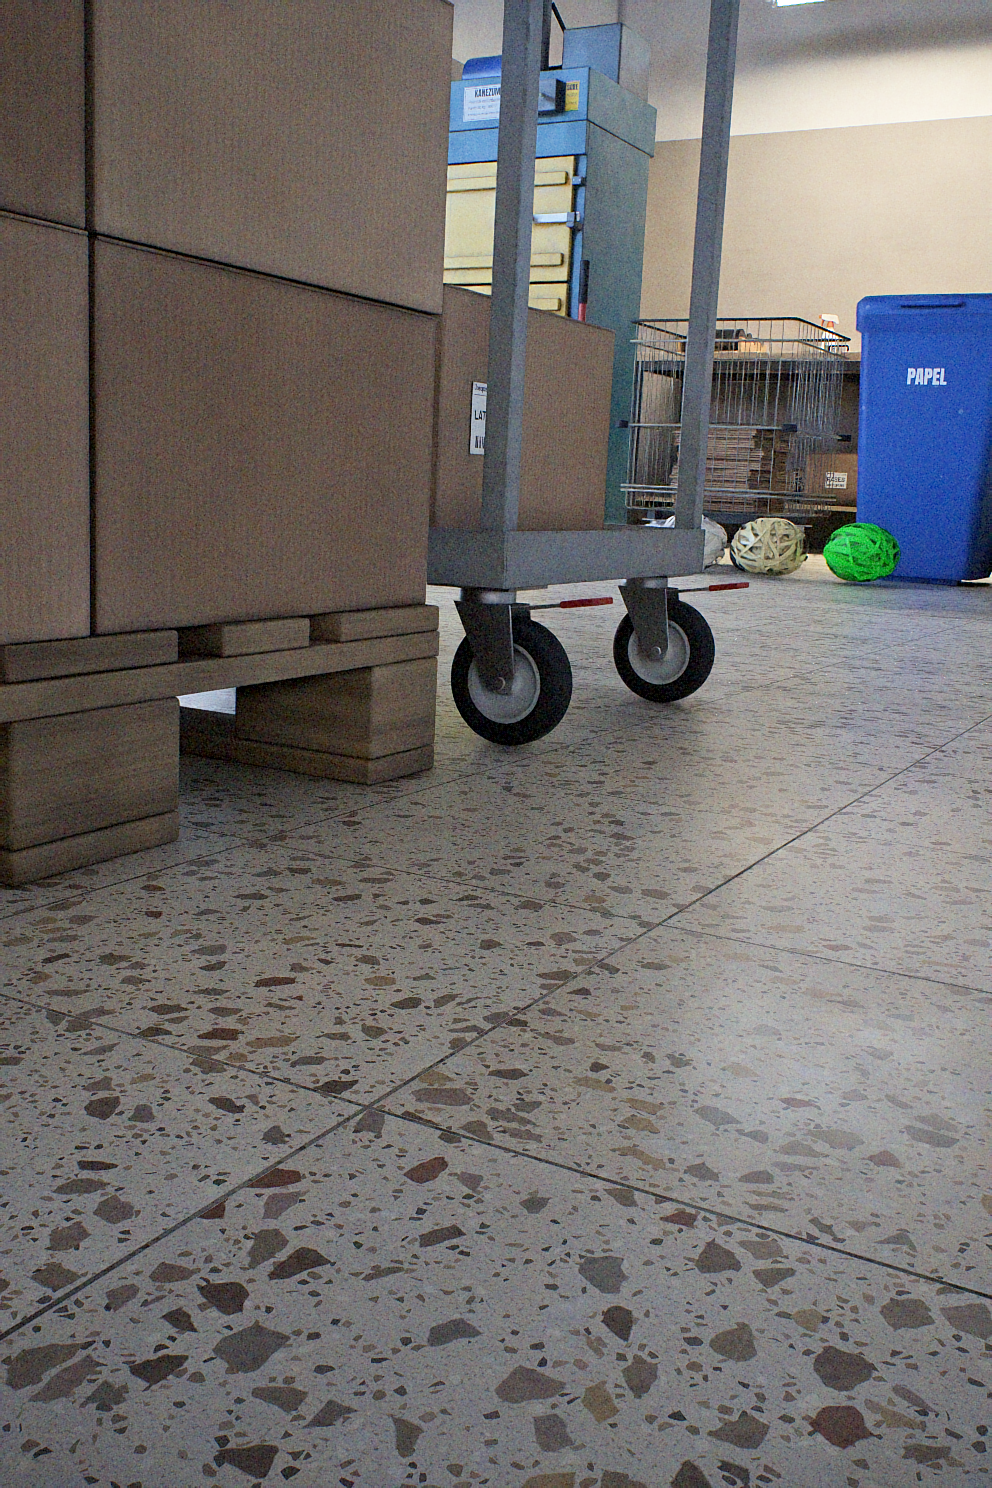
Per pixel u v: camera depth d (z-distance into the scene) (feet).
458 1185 1.670
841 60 22.321
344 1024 2.143
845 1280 1.507
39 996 2.196
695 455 5.479
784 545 13.849
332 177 3.339
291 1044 2.059
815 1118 1.897
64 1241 1.509
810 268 22.997
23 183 2.573
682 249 24.007
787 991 2.380
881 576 13.924
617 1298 1.453
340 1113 1.844
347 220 3.411
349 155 3.383
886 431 14.518
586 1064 2.038
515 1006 2.251
